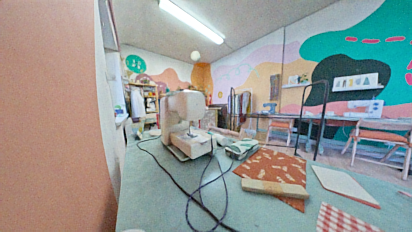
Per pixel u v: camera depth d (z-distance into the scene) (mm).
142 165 354
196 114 359
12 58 121
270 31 2383
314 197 206
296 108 2292
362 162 1385
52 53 197
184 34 2470
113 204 424
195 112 352
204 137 408
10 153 107
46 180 147
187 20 1956
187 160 389
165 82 3625
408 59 1183
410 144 976
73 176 211
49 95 178
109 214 360
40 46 168
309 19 1879
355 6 1438
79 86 299
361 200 187
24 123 128
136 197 222
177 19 2003
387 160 1393
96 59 509
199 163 367
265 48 2581
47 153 157
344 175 258
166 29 2263
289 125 1991
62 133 200
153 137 701
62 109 210
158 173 310
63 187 178
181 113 357
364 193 200
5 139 104
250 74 3028
